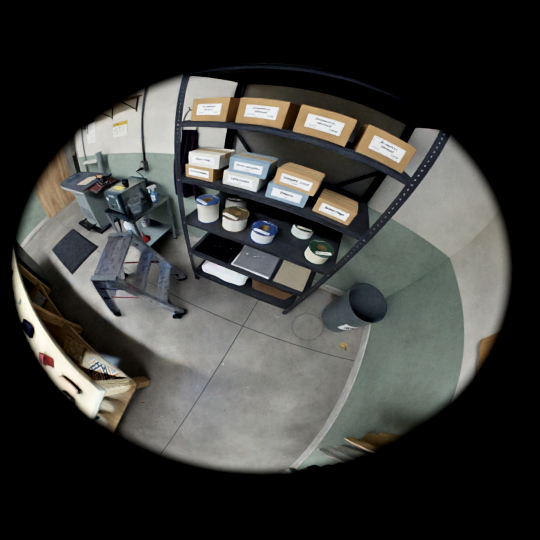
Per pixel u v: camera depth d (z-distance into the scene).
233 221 0.942
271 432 0.929
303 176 0.573
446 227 0.768
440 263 1.000
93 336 1.128
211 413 0.992
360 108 0.445
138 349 1.206
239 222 0.957
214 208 0.951
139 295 1.034
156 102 0.591
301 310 1.720
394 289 1.475
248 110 0.381
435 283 0.998
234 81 0.403
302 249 1.025
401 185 0.743
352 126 0.335
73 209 2.009
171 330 1.387
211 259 1.306
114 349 1.132
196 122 0.446
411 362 0.814
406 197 0.447
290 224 1.141
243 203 1.072
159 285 1.320
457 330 0.591
